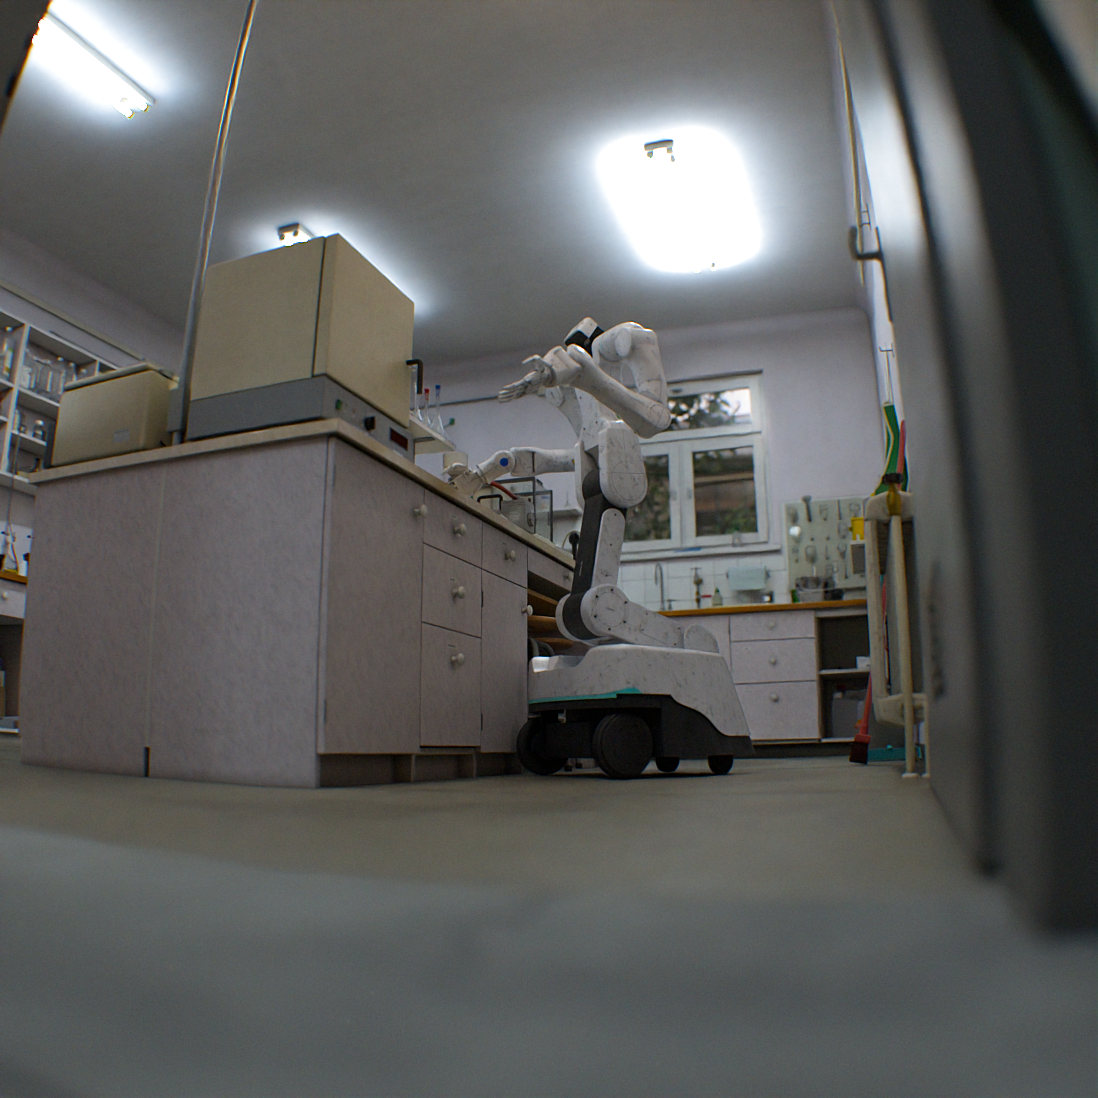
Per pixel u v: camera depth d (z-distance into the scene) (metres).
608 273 5.518
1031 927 0.389
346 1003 0.321
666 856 0.787
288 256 2.185
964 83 0.450
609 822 1.148
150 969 0.343
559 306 5.956
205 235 2.361
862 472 5.724
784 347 6.051
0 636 4.201
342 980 0.355
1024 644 0.420
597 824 1.121
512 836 0.977
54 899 0.466
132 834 0.840
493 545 2.884
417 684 2.332
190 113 3.830
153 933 0.413
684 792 1.816
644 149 4.227
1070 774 0.375
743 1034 0.283
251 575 2.044
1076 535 0.393
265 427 2.114
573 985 0.356
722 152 4.274
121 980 0.319
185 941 0.403
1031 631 0.400
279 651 1.980
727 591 5.867
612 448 2.892
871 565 2.249
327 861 0.735
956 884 0.549
